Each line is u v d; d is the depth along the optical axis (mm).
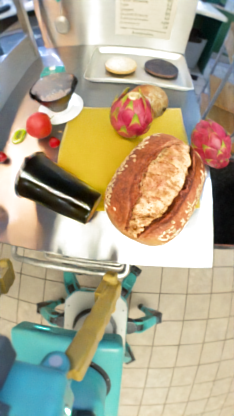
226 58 1666
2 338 69
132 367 949
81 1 341
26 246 314
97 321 129
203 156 320
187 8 325
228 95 1036
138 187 253
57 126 393
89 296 733
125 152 369
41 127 330
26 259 397
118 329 689
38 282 1126
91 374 271
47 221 328
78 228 325
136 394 870
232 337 982
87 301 727
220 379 868
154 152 271
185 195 254
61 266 394
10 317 1040
